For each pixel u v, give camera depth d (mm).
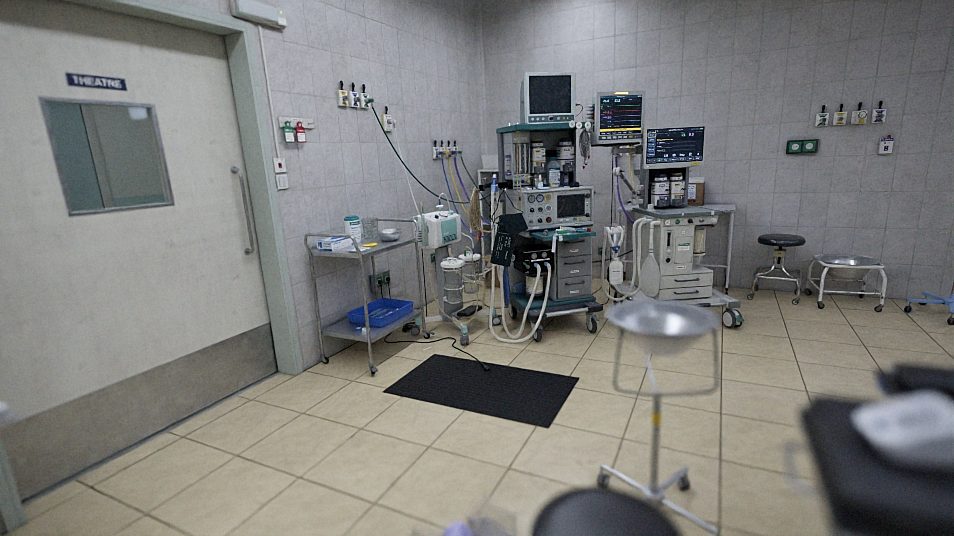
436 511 1905
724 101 4308
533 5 4852
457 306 3888
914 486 727
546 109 3522
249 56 2727
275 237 2962
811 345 3254
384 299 3741
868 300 4080
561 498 1166
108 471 2273
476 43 5143
